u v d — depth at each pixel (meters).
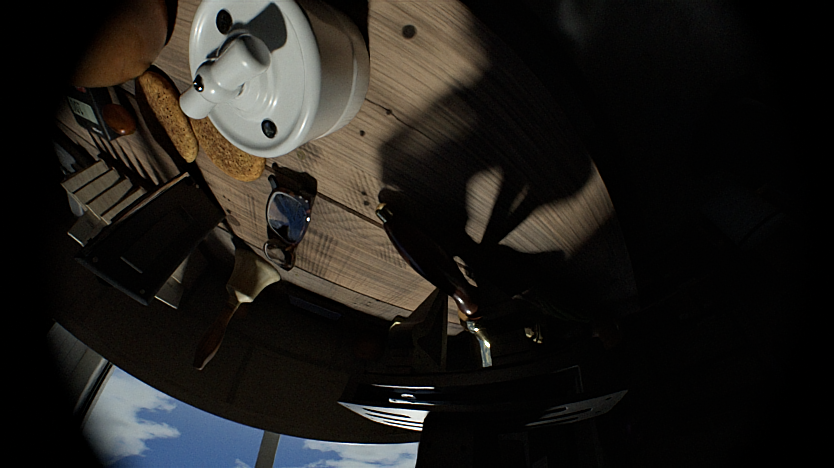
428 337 0.136
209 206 0.118
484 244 0.149
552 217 0.122
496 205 0.120
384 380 0.087
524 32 0.351
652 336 1.247
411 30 0.052
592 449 0.629
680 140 0.146
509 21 0.335
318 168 0.105
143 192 0.097
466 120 0.082
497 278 0.187
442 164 0.101
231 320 0.272
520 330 0.078
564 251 0.150
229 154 0.082
